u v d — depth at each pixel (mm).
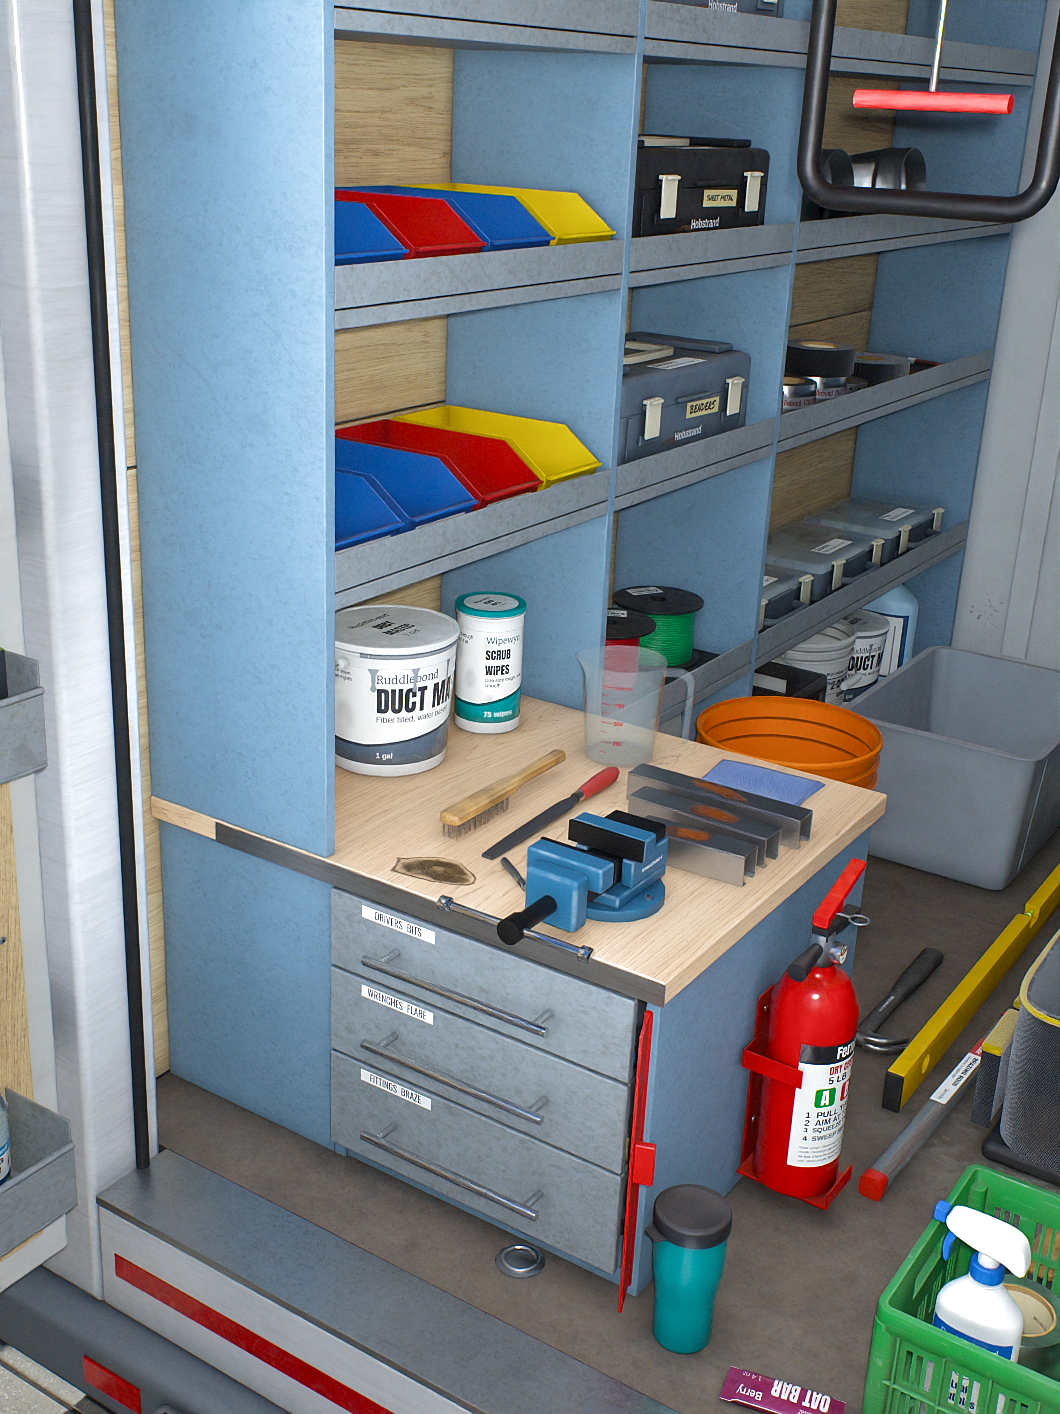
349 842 2005
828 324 3599
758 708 2752
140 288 1866
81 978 1916
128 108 1799
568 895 1758
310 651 1877
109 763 1868
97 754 1848
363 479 1966
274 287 1754
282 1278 1898
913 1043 2320
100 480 1754
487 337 2376
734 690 2954
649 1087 1790
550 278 2075
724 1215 1769
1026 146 3523
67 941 1901
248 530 1878
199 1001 2194
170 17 1730
